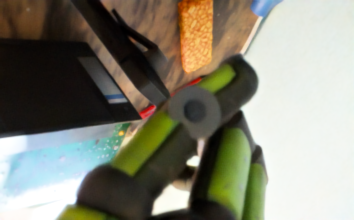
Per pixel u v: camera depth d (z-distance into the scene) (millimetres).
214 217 107
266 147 666
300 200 645
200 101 118
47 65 365
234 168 122
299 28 567
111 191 103
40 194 402
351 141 556
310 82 577
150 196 110
